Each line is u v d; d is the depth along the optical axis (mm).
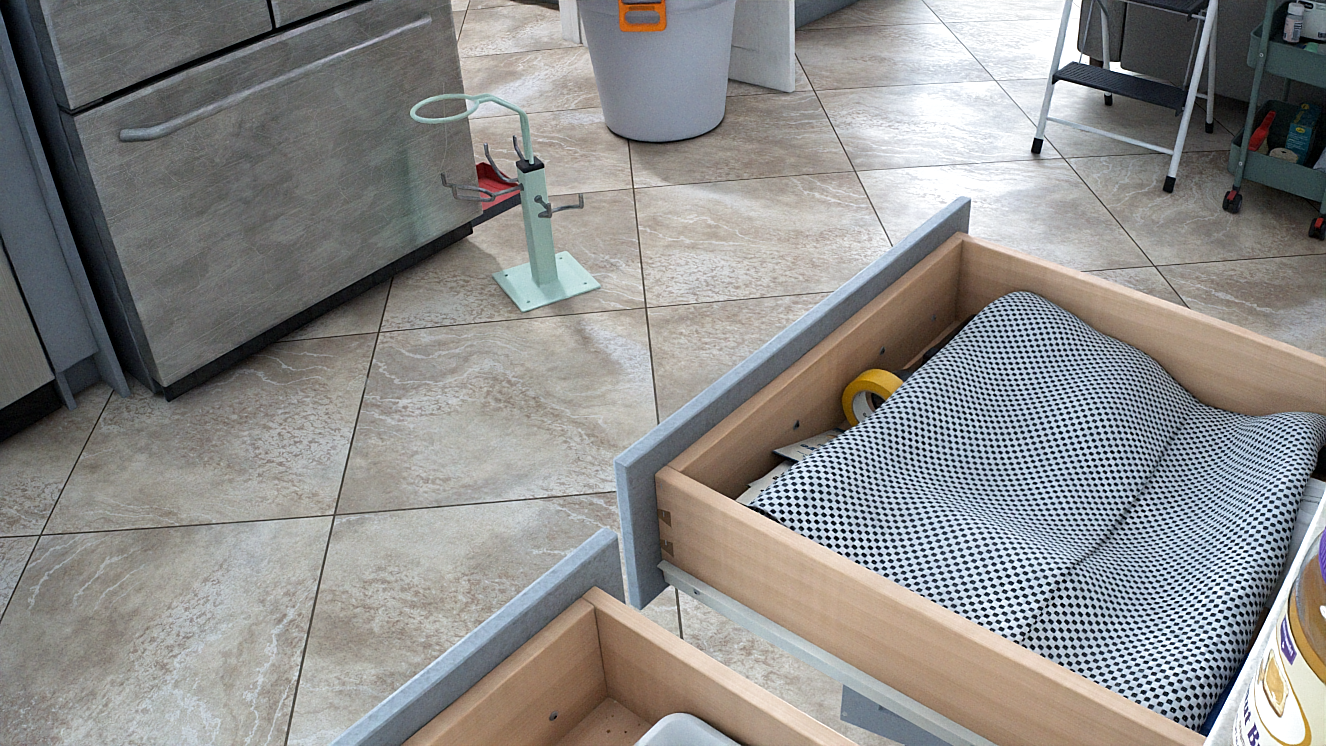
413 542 1934
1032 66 3655
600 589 687
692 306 2513
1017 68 3642
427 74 2462
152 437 2219
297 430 2215
